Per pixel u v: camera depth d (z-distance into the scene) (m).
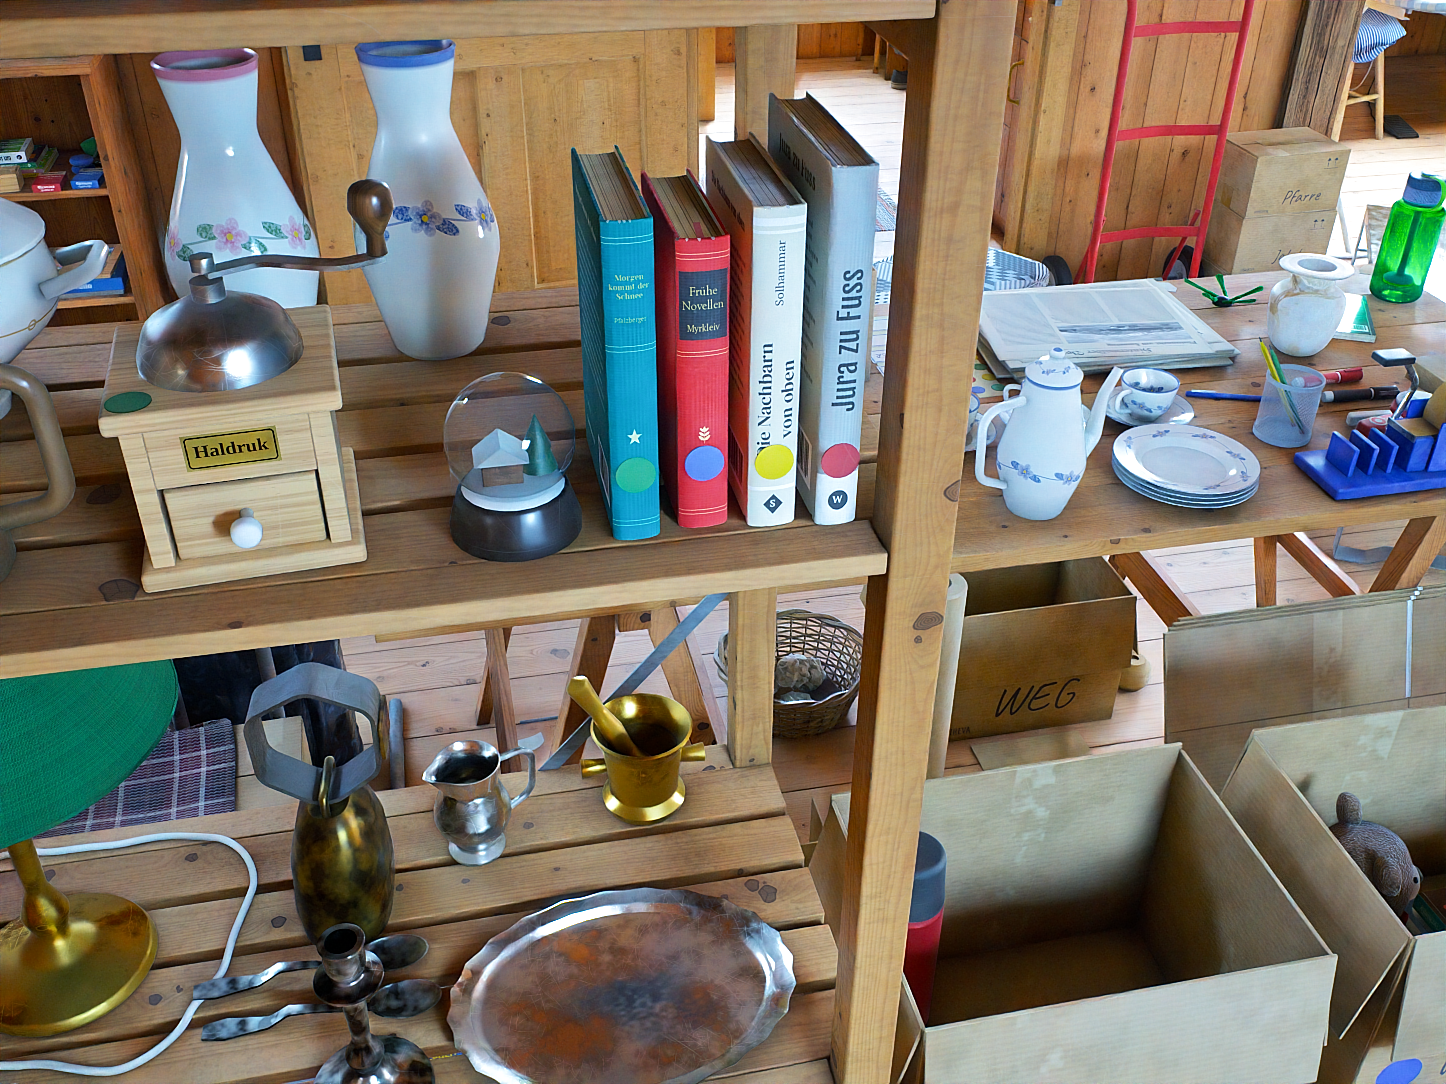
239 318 0.751
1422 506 1.911
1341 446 1.921
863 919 0.994
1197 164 4.228
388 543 0.823
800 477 0.867
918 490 0.797
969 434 2.050
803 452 0.852
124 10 0.585
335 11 0.594
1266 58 4.086
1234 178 4.010
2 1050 1.146
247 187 0.927
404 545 0.822
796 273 0.755
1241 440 2.050
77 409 0.963
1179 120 4.135
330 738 2.312
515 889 1.293
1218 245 4.143
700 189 0.805
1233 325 2.395
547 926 1.247
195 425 0.732
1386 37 5.490
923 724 0.900
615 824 1.365
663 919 1.262
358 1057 1.071
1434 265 3.467
